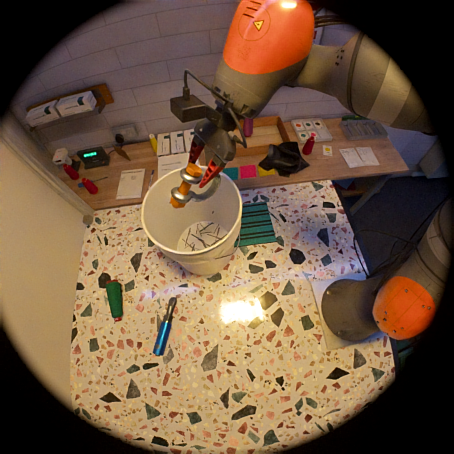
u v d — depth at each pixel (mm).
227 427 628
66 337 763
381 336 706
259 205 1015
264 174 1166
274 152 1175
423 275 337
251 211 1003
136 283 883
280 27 238
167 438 615
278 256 897
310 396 654
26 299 610
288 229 950
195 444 603
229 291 845
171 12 756
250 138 1295
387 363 667
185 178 415
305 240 921
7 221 580
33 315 625
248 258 901
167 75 1012
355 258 867
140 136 1335
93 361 747
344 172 1141
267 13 233
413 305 355
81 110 970
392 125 245
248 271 876
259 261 892
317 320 770
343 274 841
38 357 592
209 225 977
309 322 770
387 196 2006
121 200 1152
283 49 259
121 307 815
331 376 677
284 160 1109
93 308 843
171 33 836
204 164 1229
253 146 1175
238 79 295
